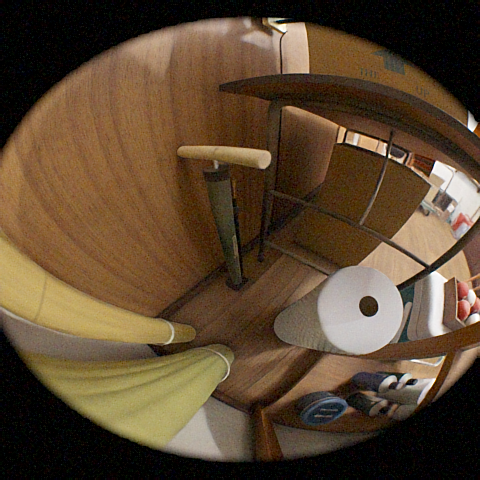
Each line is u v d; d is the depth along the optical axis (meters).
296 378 0.330
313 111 0.334
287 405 0.191
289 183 0.719
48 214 0.095
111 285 0.262
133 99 0.091
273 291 0.624
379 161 0.295
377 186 0.269
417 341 0.088
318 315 0.177
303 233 0.729
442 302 0.167
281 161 0.537
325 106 0.149
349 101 0.110
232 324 0.518
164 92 0.114
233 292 0.622
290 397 0.220
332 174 0.436
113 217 0.209
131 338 0.171
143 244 0.298
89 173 0.130
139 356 0.262
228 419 0.122
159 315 0.470
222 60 0.092
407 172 0.252
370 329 0.144
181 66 0.073
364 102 0.096
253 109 0.269
